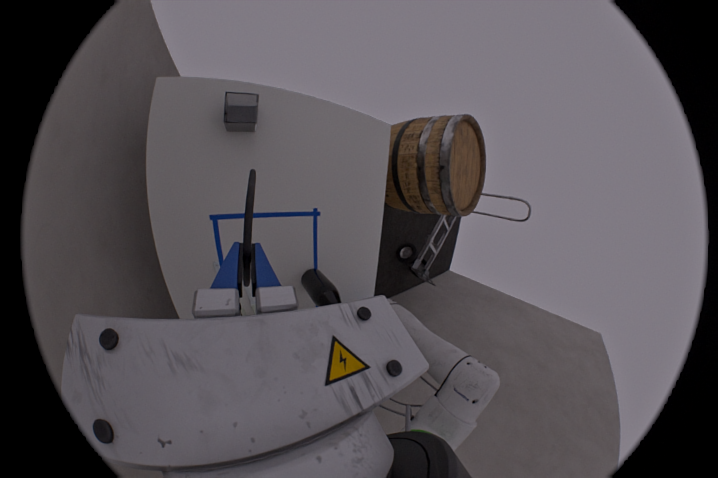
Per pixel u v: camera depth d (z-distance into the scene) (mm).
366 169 640
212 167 346
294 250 553
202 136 307
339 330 57
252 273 76
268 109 384
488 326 1636
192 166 313
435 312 1921
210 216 373
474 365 286
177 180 298
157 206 278
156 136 232
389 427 730
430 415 250
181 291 353
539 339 1315
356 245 709
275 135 420
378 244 785
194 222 350
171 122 246
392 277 2109
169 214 303
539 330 1450
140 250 352
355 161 602
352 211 654
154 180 259
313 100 447
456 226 2920
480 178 1052
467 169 899
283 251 530
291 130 442
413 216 2044
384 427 730
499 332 1522
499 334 1492
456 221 2869
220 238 403
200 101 272
